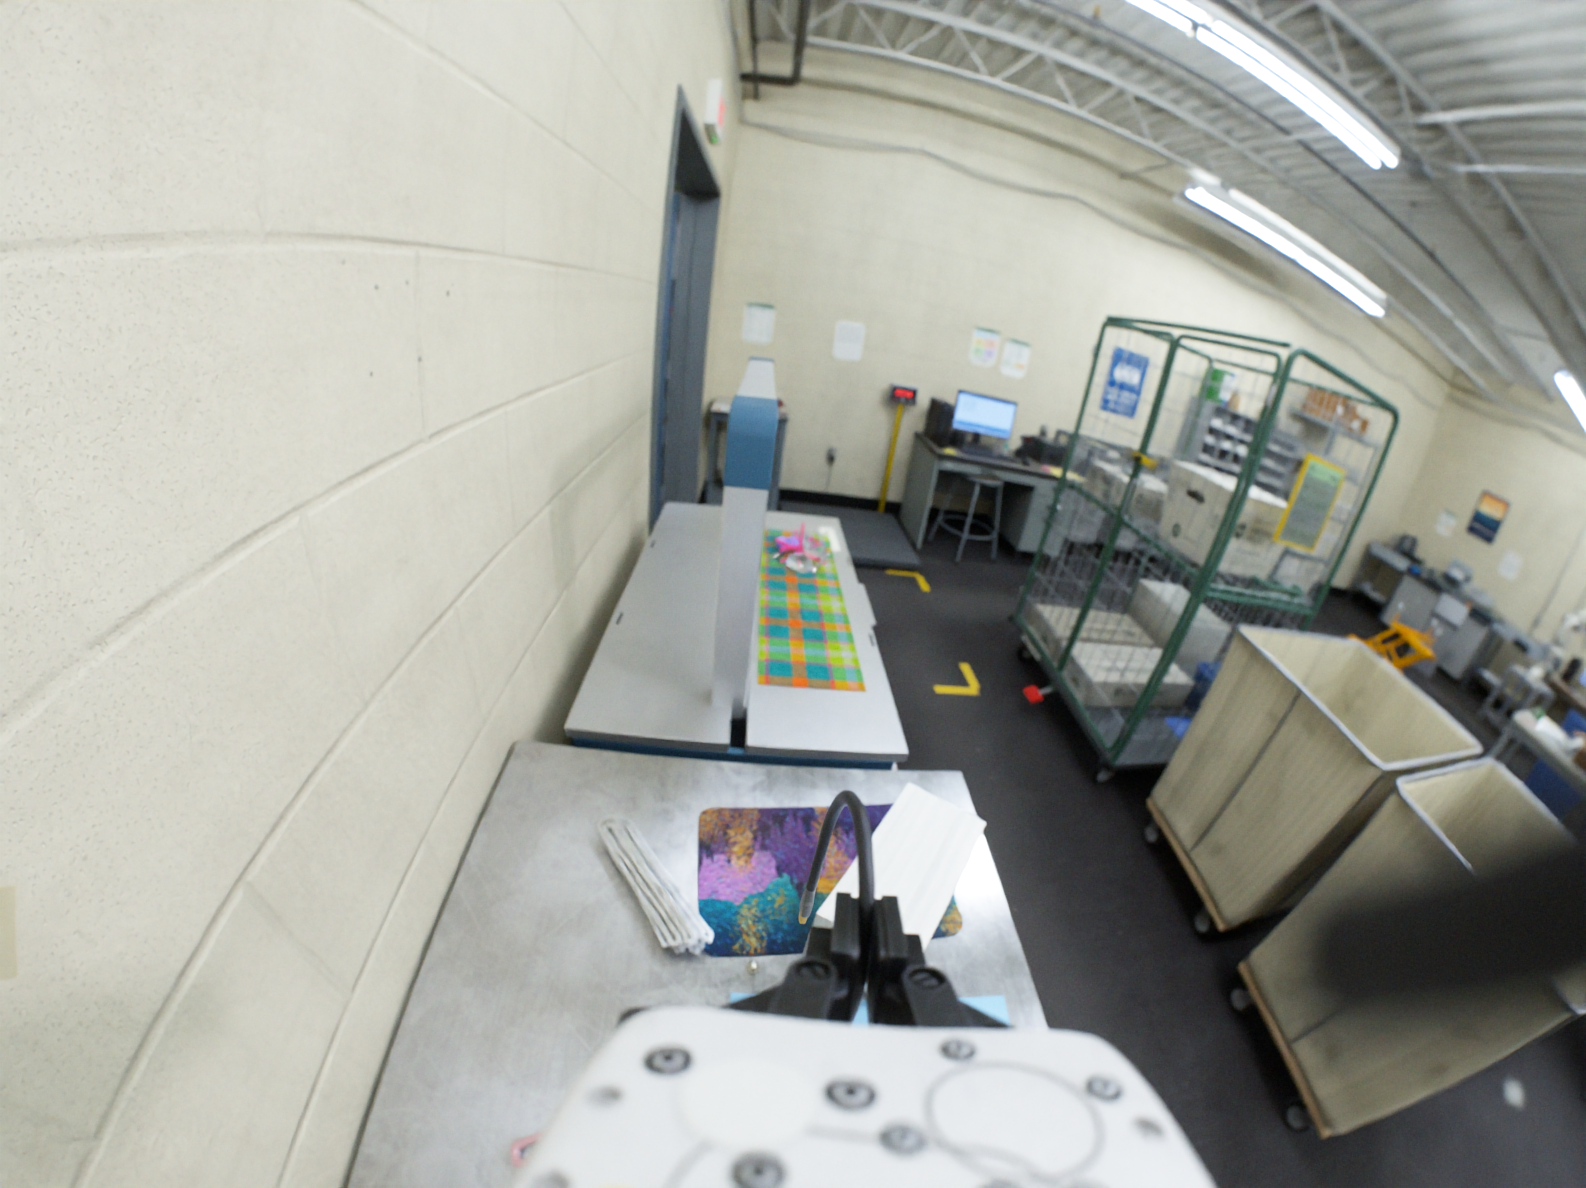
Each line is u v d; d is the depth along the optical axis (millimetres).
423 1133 324
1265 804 1176
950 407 3501
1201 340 1376
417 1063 380
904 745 926
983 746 2128
